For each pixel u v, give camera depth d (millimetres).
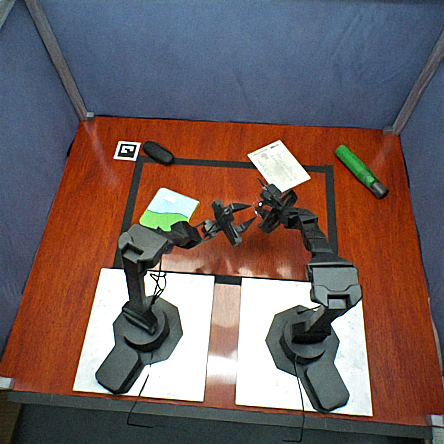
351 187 1460
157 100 1567
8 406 1706
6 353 1200
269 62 1366
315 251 904
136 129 1620
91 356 1177
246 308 1237
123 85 1505
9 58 1150
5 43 1130
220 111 1580
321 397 1060
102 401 1132
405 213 1402
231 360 1176
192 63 1393
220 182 1484
